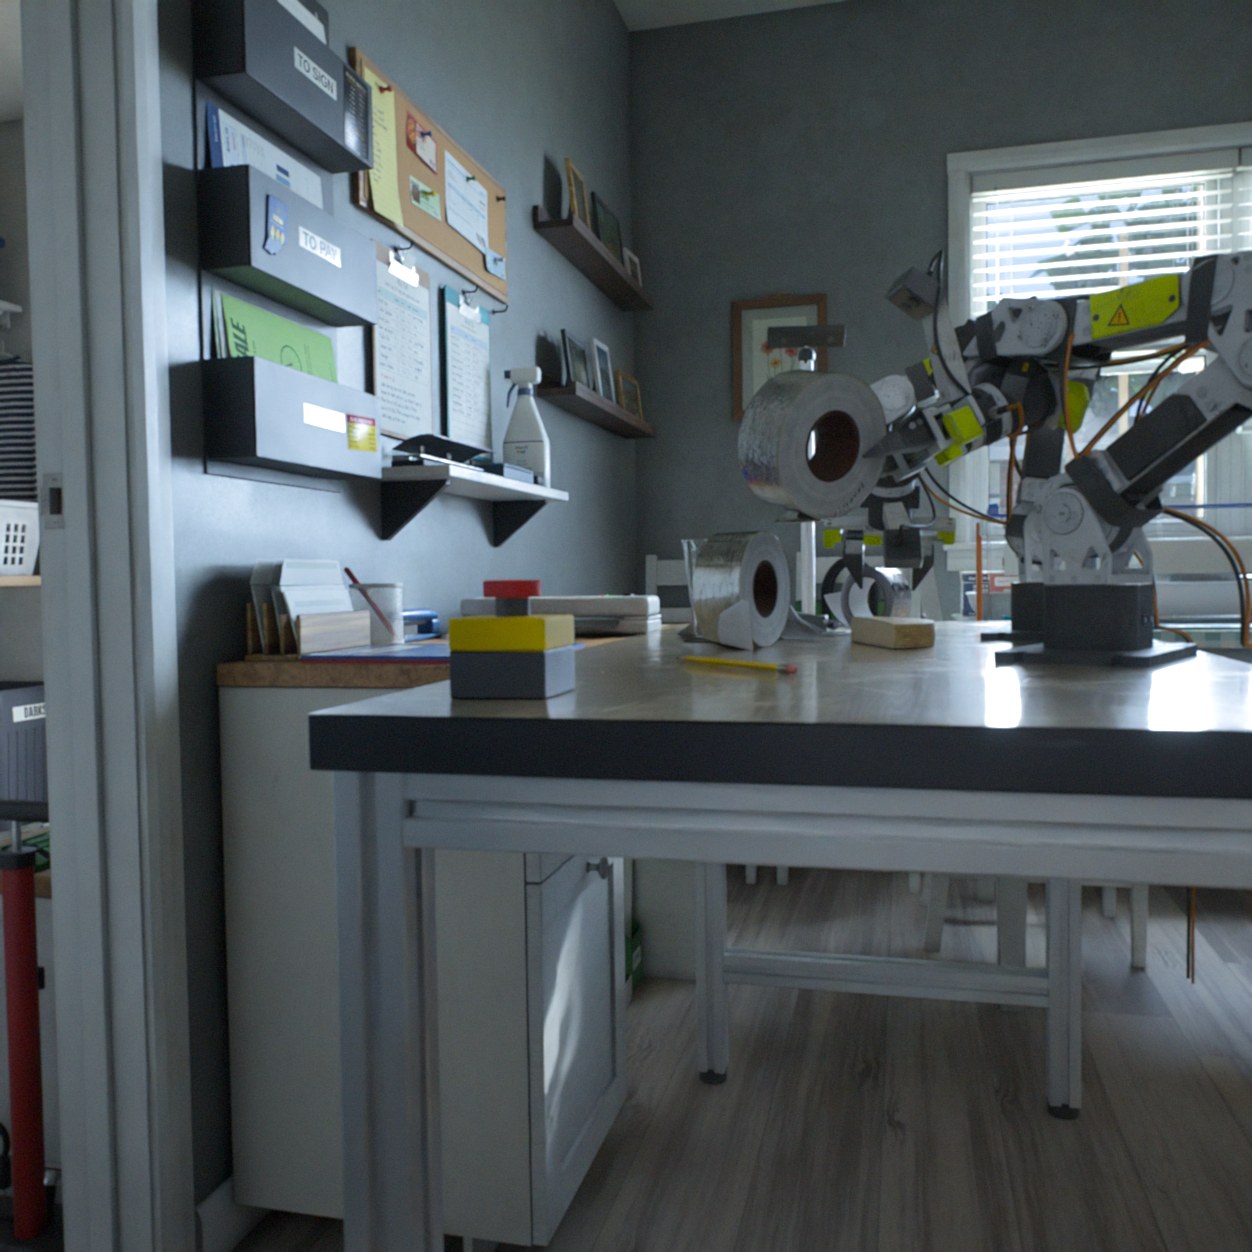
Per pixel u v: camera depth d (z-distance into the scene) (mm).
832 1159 1605
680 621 3504
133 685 1251
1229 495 3239
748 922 2708
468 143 2231
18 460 4121
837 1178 1554
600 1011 1564
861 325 3411
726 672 899
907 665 940
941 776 571
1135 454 923
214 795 1399
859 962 1789
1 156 4176
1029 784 560
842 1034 2040
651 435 3395
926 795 583
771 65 3447
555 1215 1335
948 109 3321
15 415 4105
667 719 608
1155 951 2458
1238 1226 1426
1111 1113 1728
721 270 3512
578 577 2968
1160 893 2897
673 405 3569
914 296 1017
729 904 2859
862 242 3400
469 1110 1321
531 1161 1307
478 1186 1323
